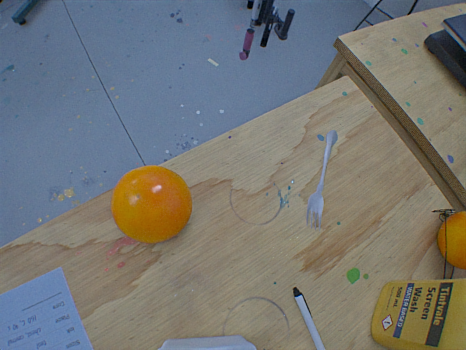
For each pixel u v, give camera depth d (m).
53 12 1.628
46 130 1.311
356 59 0.697
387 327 0.323
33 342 0.285
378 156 0.478
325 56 1.847
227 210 0.395
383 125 0.509
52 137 1.303
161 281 0.344
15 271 0.314
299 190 0.426
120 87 1.479
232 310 0.345
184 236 0.371
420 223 0.441
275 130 0.462
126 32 1.643
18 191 1.174
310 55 1.824
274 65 1.729
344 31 2.004
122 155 1.331
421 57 0.753
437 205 0.462
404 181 0.468
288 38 1.854
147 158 1.347
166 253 0.359
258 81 1.654
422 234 0.434
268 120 0.467
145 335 0.317
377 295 0.382
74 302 0.316
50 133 1.309
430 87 0.705
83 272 0.331
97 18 1.656
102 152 1.320
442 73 0.745
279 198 0.415
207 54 1.672
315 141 0.467
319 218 0.407
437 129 0.646
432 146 0.622
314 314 0.359
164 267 0.351
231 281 0.359
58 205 1.187
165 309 0.332
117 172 1.295
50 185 1.214
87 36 1.585
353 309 0.369
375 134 0.497
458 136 0.653
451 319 0.239
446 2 1.659
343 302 0.371
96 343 0.302
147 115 1.439
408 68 0.718
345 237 0.409
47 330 0.295
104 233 0.354
